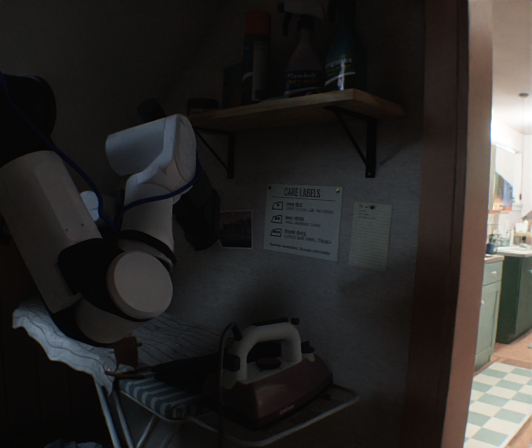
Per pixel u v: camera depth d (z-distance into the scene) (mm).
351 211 966
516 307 4176
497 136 4536
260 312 1159
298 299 1072
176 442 1441
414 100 859
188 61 1341
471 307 853
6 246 1520
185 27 1236
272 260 1126
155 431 1527
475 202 825
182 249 1379
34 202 484
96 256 489
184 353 1030
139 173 623
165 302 509
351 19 833
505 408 2814
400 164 885
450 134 798
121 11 1104
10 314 1542
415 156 862
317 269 1032
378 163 918
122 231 578
